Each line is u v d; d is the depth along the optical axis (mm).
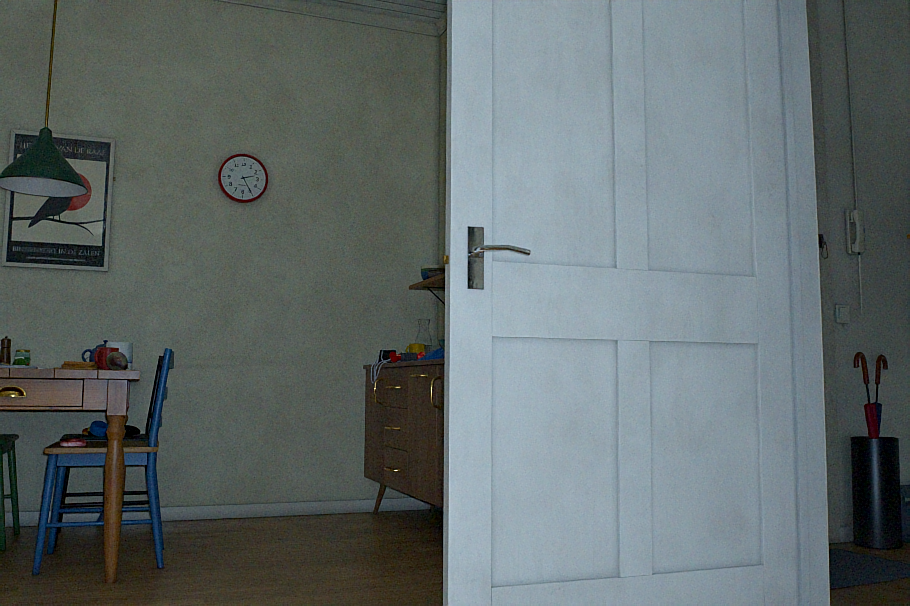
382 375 4256
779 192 2236
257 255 4473
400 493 4640
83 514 4023
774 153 2243
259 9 4604
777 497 2138
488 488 1889
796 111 2347
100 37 4275
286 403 4455
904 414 3889
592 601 1944
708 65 2219
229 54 4518
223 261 4403
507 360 1949
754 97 2241
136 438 3603
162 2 4410
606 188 2080
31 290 4044
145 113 4325
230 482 4308
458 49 1972
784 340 2193
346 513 4499
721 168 2199
